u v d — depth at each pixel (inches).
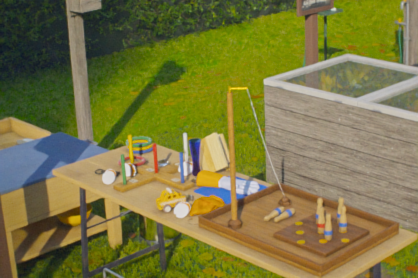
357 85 223.47
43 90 336.42
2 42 338.26
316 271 126.35
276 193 154.99
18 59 354.13
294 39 398.80
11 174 188.78
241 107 306.82
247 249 136.13
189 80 340.48
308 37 252.44
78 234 200.64
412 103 206.97
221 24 434.13
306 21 251.38
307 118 221.97
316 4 248.75
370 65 241.97
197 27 423.55
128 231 214.10
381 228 139.13
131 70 359.68
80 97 248.48
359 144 211.10
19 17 344.02
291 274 127.74
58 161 195.33
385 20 430.55
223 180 158.84
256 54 373.65
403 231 139.19
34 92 333.06
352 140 212.47
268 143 235.18
